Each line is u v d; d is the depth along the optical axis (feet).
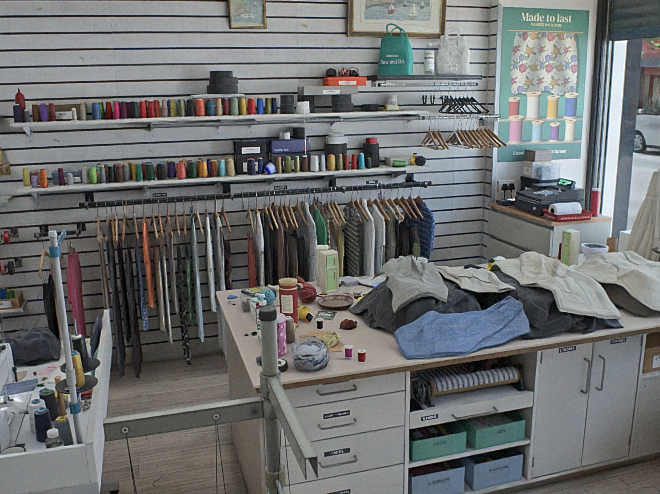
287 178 14.733
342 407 8.300
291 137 14.594
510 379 9.191
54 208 13.385
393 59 14.224
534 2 15.124
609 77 16.206
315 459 2.501
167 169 13.614
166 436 11.494
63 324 5.678
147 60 13.274
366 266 14.403
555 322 8.718
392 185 14.530
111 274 12.635
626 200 17.226
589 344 9.300
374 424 8.504
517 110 15.623
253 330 9.149
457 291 9.024
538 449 9.468
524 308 8.809
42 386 7.943
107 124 13.325
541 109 15.814
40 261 13.539
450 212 16.170
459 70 14.782
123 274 13.169
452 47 14.695
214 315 14.955
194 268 13.234
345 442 8.435
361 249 14.661
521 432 9.334
